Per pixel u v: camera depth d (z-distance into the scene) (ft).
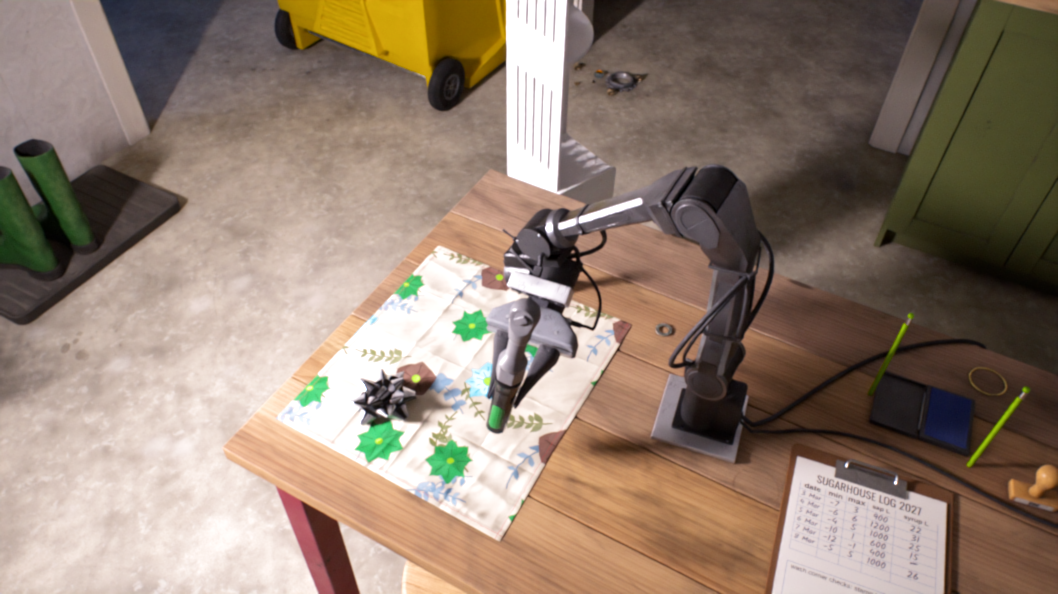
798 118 10.432
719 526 3.781
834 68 11.272
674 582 3.593
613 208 3.491
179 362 7.526
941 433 4.110
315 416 4.148
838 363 4.472
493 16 10.548
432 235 5.100
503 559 3.648
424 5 9.261
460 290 4.773
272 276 8.307
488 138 10.003
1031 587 3.618
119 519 6.447
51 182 7.620
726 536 3.748
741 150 9.942
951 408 4.217
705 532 3.759
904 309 8.179
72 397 7.236
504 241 5.076
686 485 3.924
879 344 4.563
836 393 4.322
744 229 3.269
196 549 6.288
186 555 6.254
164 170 9.437
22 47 8.211
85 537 6.340
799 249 8.751
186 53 11.178
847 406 4.266
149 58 11.069
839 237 8.895
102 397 7.242
